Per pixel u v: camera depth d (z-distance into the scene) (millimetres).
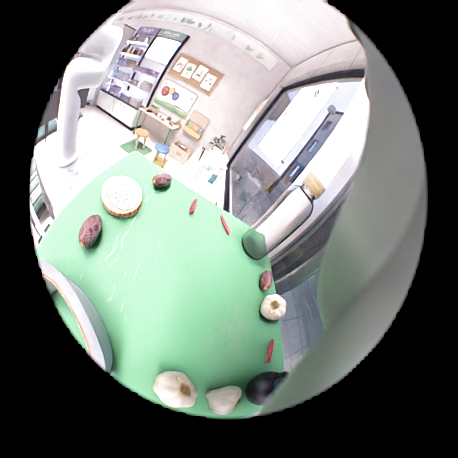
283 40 979
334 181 259
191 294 137
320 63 652
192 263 172
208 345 92
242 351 100
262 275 224
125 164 195
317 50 708
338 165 325
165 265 143
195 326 106
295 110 635
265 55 1510
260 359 93
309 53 884
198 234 219
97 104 1351
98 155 278
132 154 225
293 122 600
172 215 208
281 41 1032
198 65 1656
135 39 851
